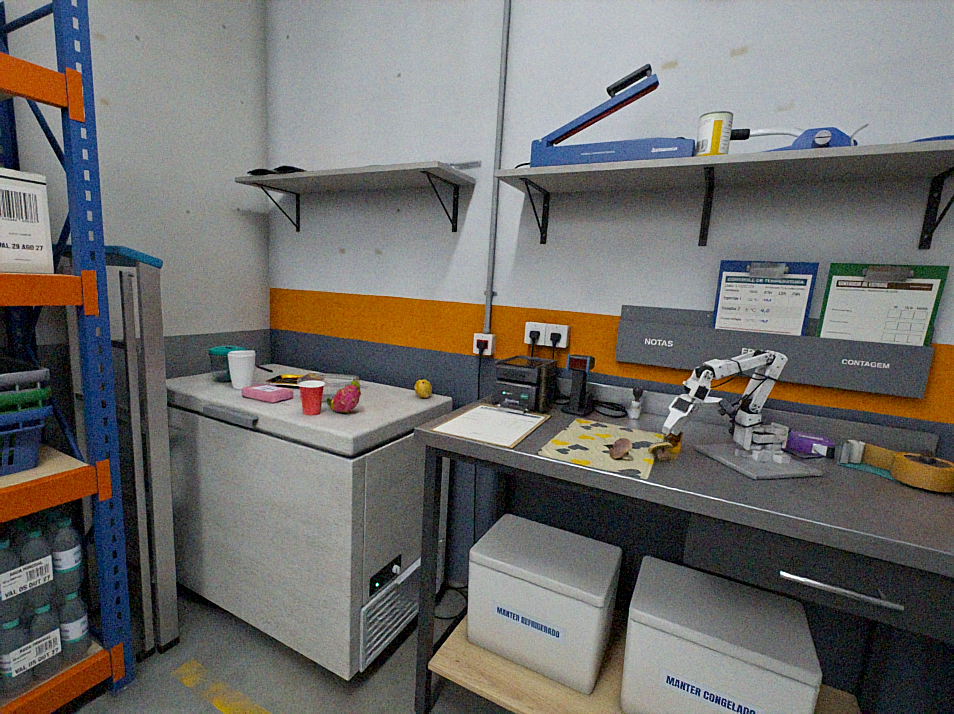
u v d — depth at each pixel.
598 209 1.501
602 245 1.508
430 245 1.812
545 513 1.715
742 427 1.070
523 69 1.562
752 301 1.301
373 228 1.932
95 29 1.542
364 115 1.887
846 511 0.858
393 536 1.504
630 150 1.222
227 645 1.584
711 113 1.125
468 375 1.800
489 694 1.227
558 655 1.262
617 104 1.252
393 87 1.808
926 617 0.764
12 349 1.435
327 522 1.348
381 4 1.790
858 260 1.210
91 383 1.230
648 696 1.158
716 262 1.362
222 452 1.547
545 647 1.278
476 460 1.161
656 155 1.195
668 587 1.242
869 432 1.226
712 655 1.071
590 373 1.575
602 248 1.509
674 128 1.373
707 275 1.377
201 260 1.954
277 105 2.104
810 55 1.208
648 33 1.376
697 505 0.898
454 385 1.835
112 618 1.350
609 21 1.421
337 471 1.304
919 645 1.244
